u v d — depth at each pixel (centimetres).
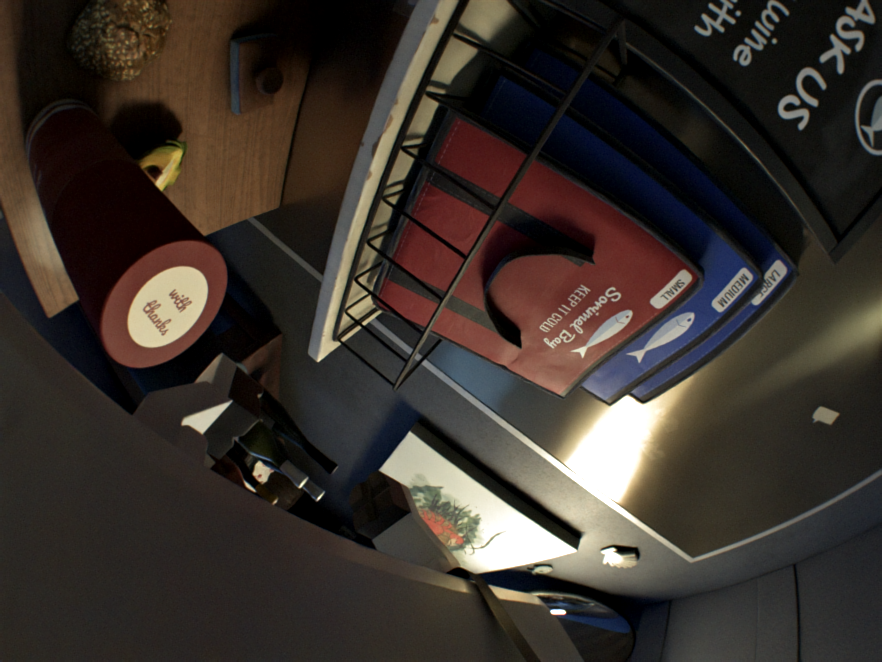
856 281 24.8
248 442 65.2
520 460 69.0
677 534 60.1
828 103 16.1
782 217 27.5
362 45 37.9
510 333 39.3
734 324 34.9
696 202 28.8
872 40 9.2
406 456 81.4
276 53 33.1
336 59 40.5
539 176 26.9
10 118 10.3
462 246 32.7
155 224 13.7
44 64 10.4
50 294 25.4
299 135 50.8
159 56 21.2
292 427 79.2
